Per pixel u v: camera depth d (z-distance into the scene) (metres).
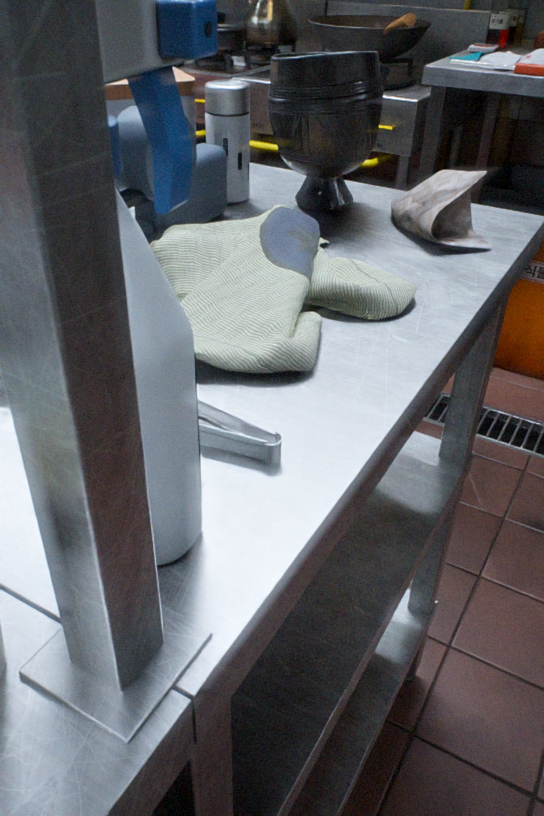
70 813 0.247
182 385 0.294
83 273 0.187
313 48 2.438
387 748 1.138
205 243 0.591
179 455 0.310
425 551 0.833
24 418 0.216
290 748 0.604
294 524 0.369
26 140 0.158
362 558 0.789
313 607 0.731
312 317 0.533
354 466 0.410
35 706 0.280
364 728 0.956
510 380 2.089
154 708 0.279
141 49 0.212
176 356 0.283
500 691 1.228
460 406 0.888
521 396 2.017
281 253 0.584
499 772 1.109
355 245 0.700
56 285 0.180
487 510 1.616
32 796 0.251
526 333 2.033
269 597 0.332
